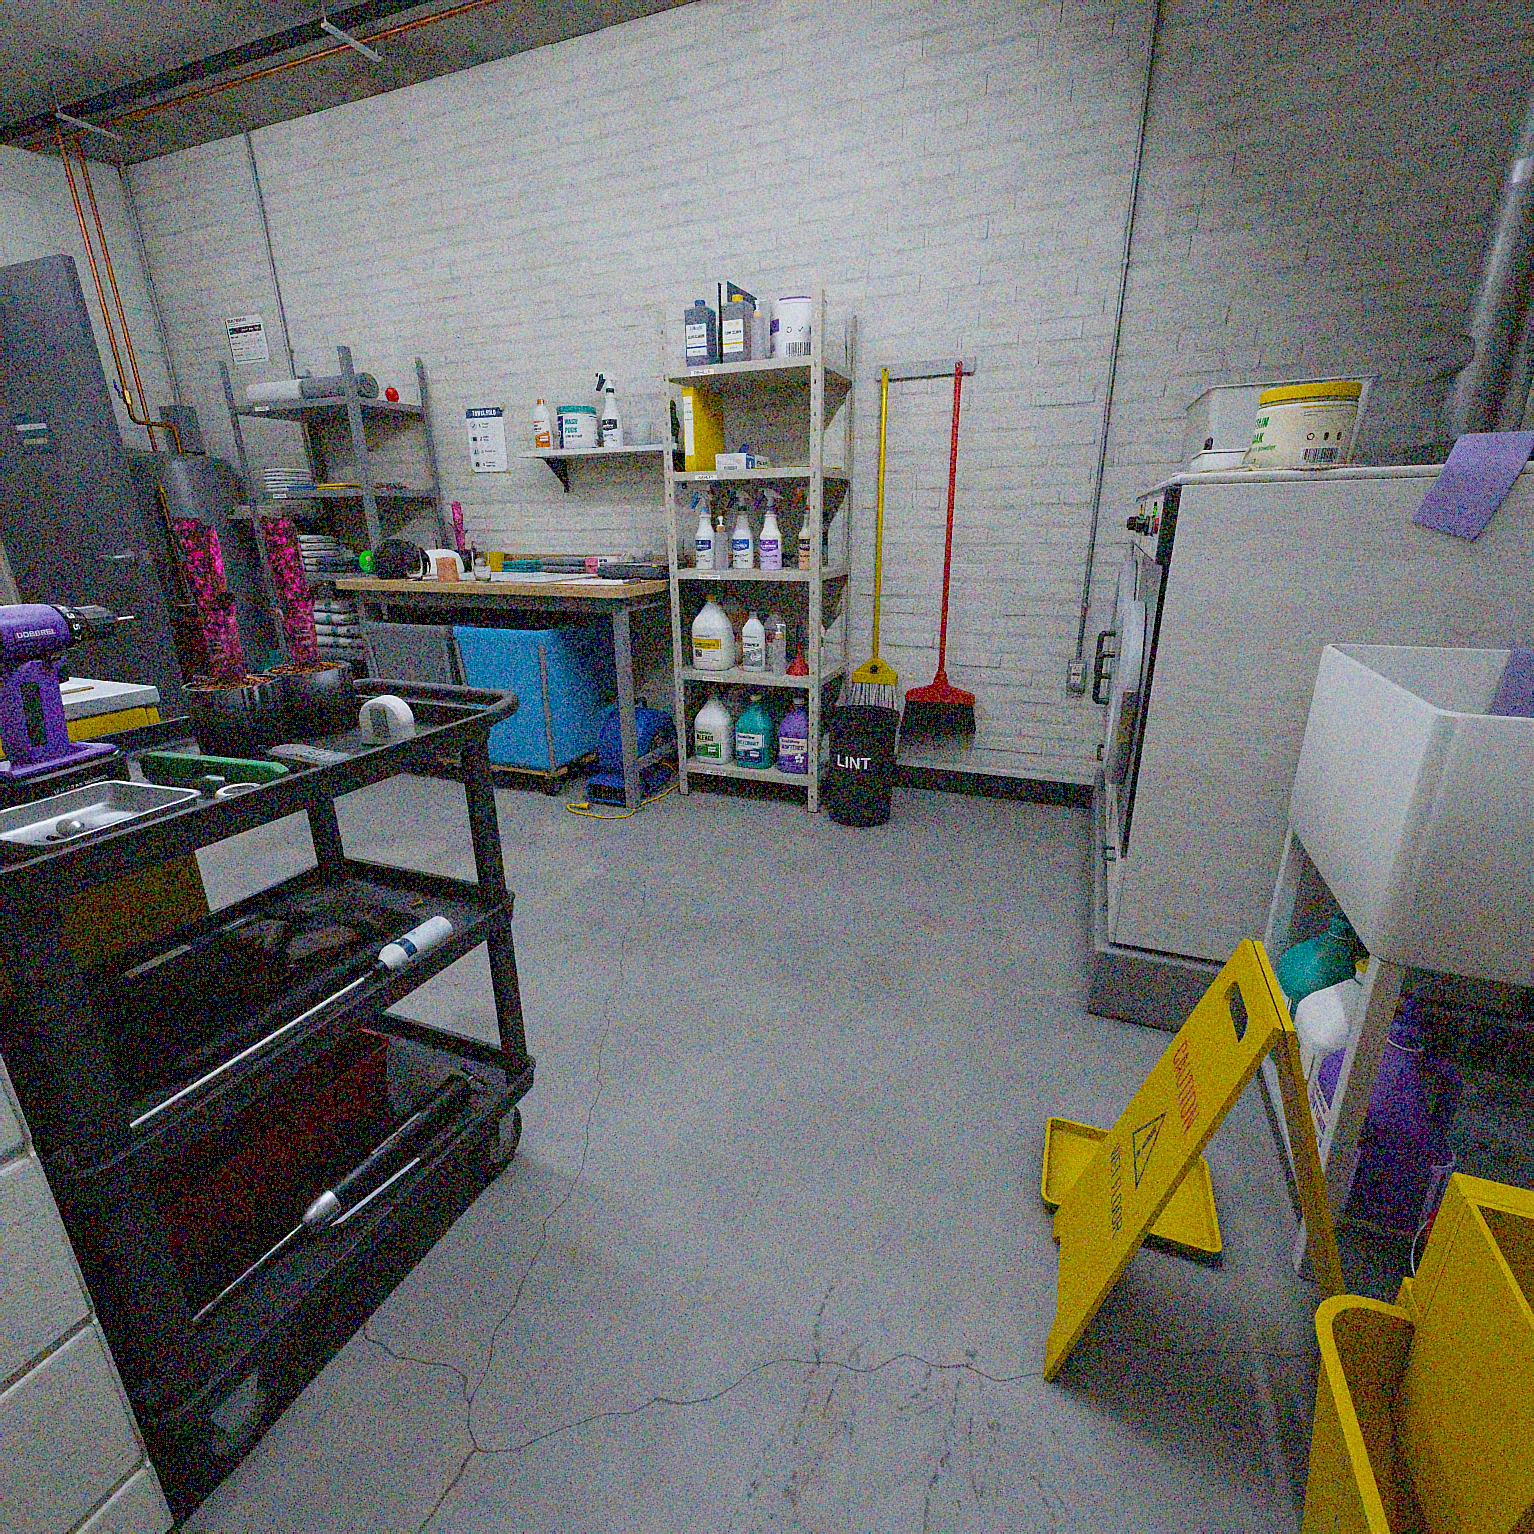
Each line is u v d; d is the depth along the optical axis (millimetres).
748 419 3159
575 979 1991
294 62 3031
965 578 3007
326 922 1236
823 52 2689
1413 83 2170
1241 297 2442
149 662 3567
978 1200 1336
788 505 3194
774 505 3219
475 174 3307
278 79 3262
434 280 3532
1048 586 2900
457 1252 1257
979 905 2334
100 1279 1055
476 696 1316
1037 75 2481
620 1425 1016
